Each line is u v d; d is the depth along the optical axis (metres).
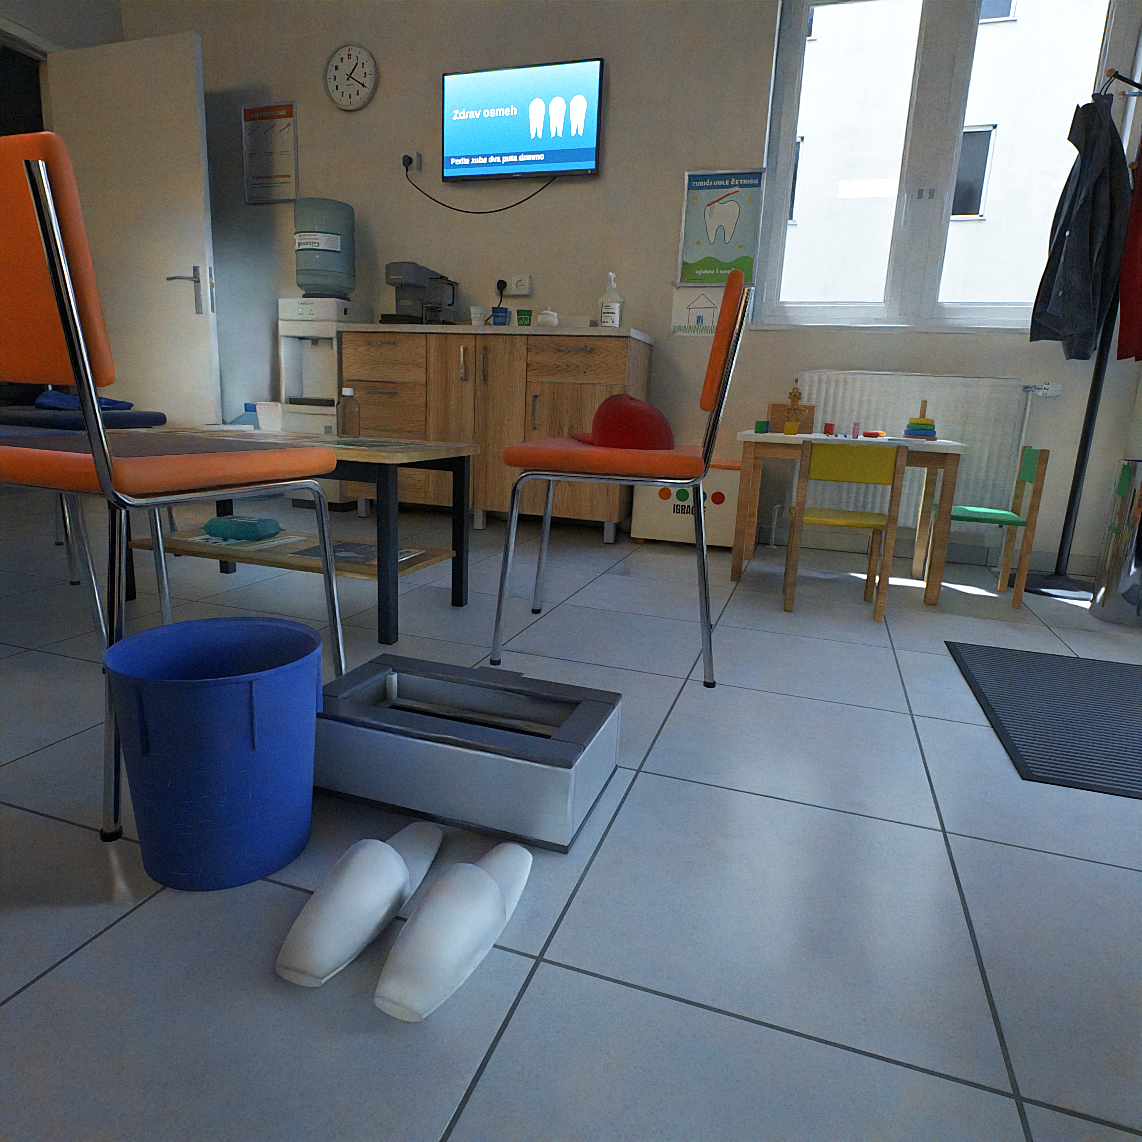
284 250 3.792
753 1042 0.702
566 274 3.358
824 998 0.758
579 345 2.955
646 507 3.102
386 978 0.719
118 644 0.902
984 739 1.390
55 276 0.826
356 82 3.475
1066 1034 0.728
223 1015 0.704
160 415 2.424
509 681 1.193
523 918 0.855
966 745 1.361
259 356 3.963
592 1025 0.712
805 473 2.116
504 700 1.219
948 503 2.298
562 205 3.304
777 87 3.044
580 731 1.024
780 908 0.892
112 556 0.932
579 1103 0.633
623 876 0.939
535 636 1.870
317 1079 0.644
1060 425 2.864
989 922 0.885
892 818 1.103
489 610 2.079
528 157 3.251
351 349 3.283
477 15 3.262
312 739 0.945
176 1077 0.639
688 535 3.069
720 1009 0.739
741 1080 0.661
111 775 0.955
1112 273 2.404
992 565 3.025
